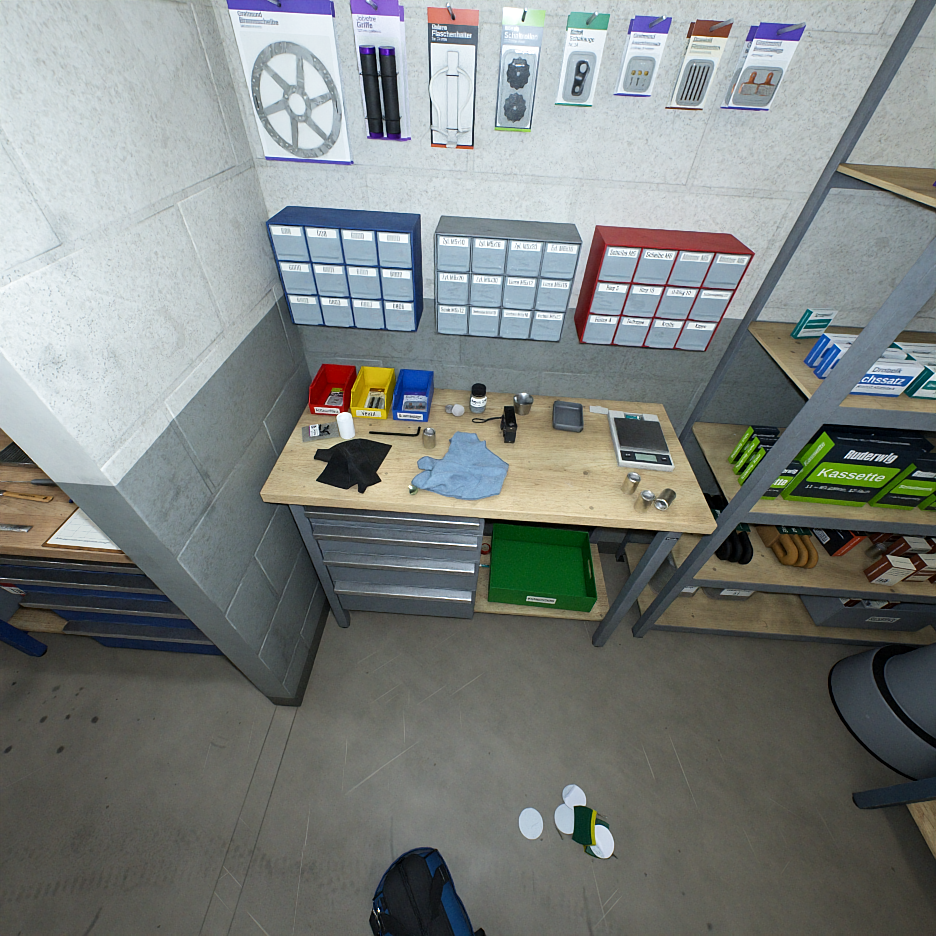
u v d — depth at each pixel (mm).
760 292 1091
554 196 979
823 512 1147
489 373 1333
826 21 760
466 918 1123
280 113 862
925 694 1333
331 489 1054
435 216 1023
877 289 1084
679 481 1124
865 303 1111
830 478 1100
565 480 1109
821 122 859
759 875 1241
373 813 1304
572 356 1273
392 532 1186
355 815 1299
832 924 1176
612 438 1228
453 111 871
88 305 583
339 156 909
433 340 1262
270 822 1279
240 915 1142
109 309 616
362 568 1355
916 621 1605
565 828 1276
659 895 1202
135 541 761
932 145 875
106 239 604
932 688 1316
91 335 590
